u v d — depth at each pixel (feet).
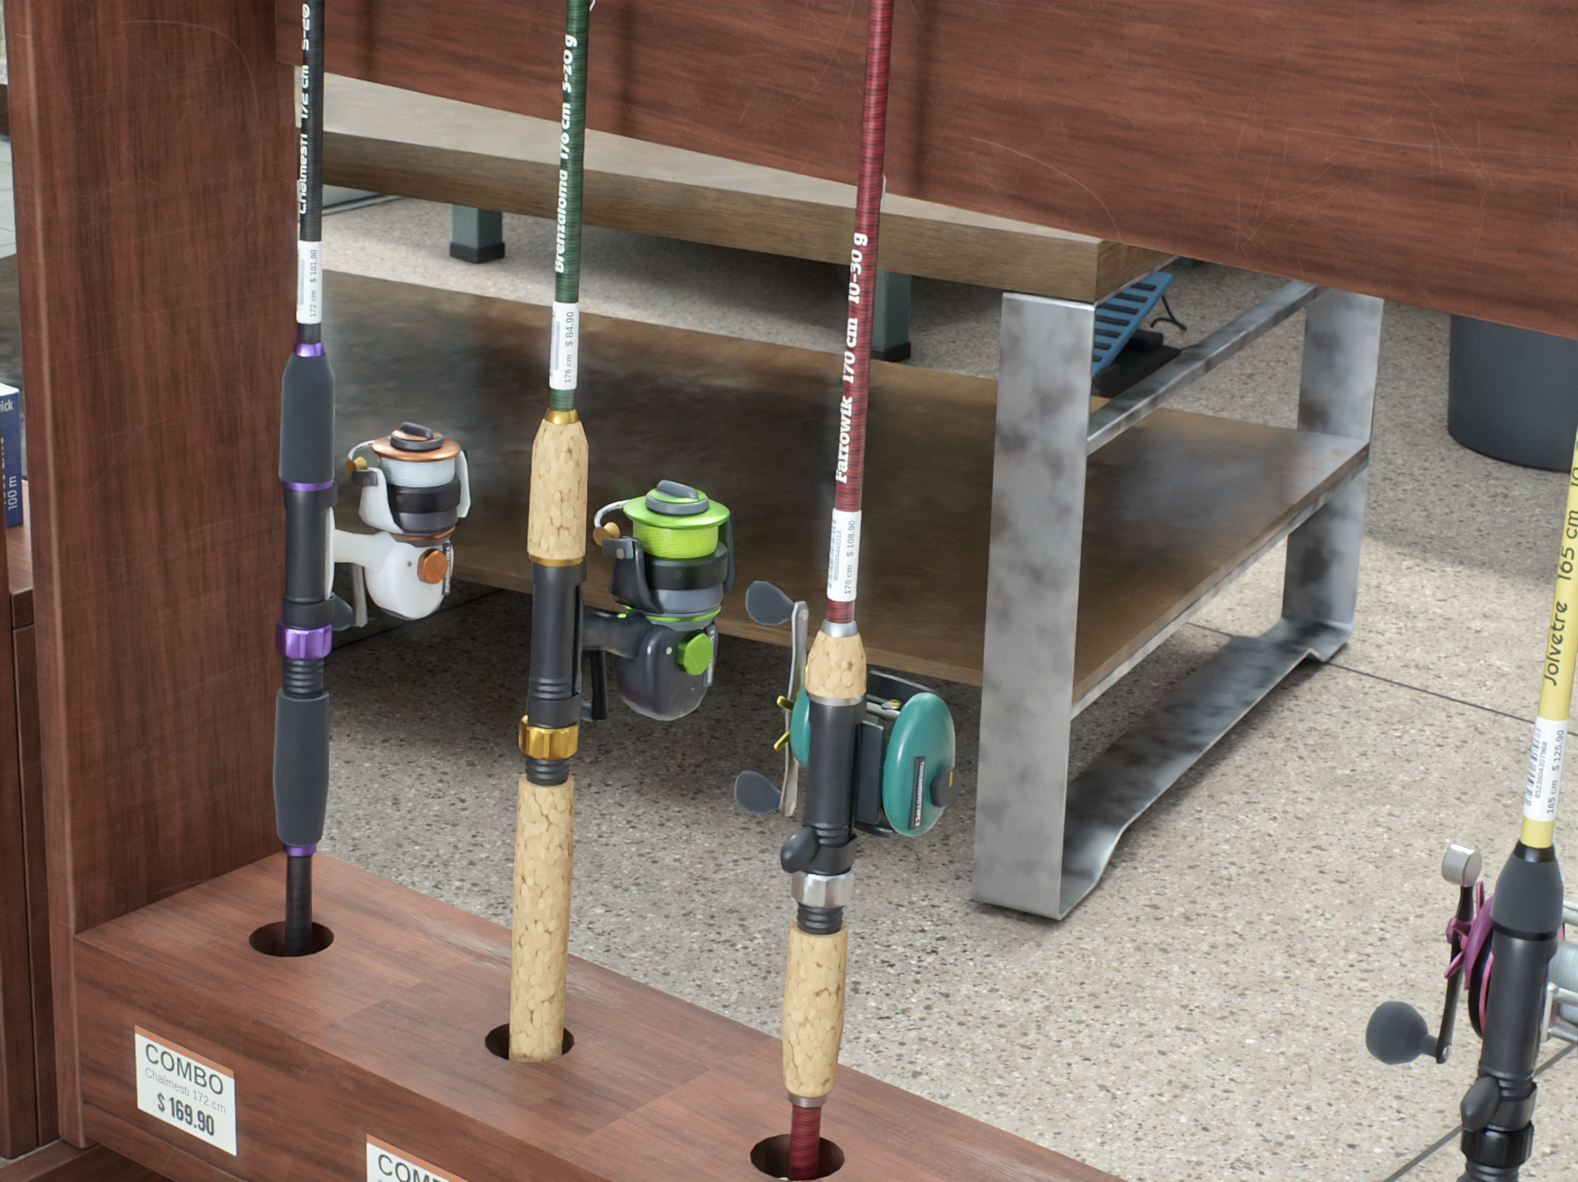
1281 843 7.515
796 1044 4.811
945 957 6.931
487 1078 5.085
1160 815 7.640
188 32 5.231
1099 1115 6.328
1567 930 7.140
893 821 4.749
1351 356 8.477
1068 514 6.754
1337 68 4.174
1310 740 8.082
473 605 8.778
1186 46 4.303
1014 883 7.062
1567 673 3.960
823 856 4.726
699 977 6.814
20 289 5.162
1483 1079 4.100
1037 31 4.442
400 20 5.181
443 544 5.502
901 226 6.732
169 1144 5.472
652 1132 4.946
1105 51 4.382
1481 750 8.055
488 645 8.512
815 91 4.702
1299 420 8.590
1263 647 8.371
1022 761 6.967
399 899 5.658
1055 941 7.016
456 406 8.575
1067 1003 6.754
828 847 4.726
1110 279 6.650
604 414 8.548
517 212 7.124
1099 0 4.369
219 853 5.710
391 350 9.031
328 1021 5.243
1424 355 11.261
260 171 5.414
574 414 4.899
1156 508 7.975
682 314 11.474
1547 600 9.051
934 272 6.729
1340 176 4.208
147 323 5.307
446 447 5.451
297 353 5.205
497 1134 4.945
